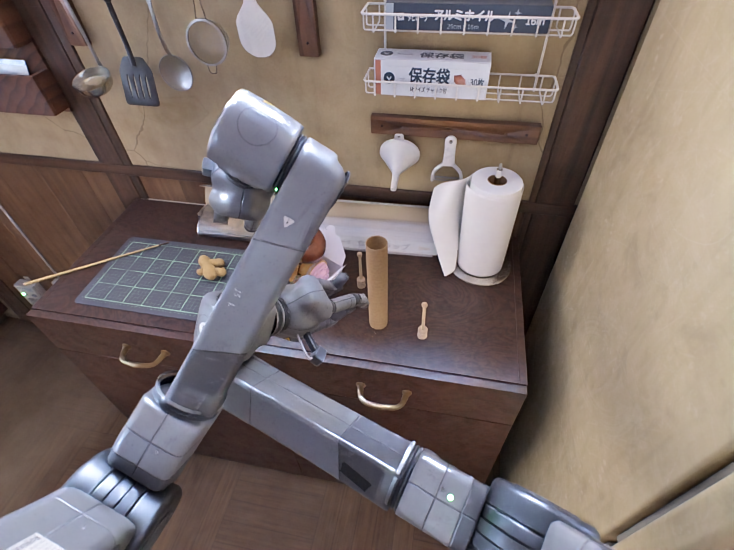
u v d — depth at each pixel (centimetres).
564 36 78.9
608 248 76.2
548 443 97.2
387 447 49.6
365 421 53.1
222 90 100.2
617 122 79.3
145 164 121.3
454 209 98.3
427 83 80.9
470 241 96.6
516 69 84.5
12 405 175.7
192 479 153.2
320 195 43.3
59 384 181.8
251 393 52.6
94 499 40.4
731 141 46.4
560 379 94.1
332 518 143.2
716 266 46.3
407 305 98.3
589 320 81.1
